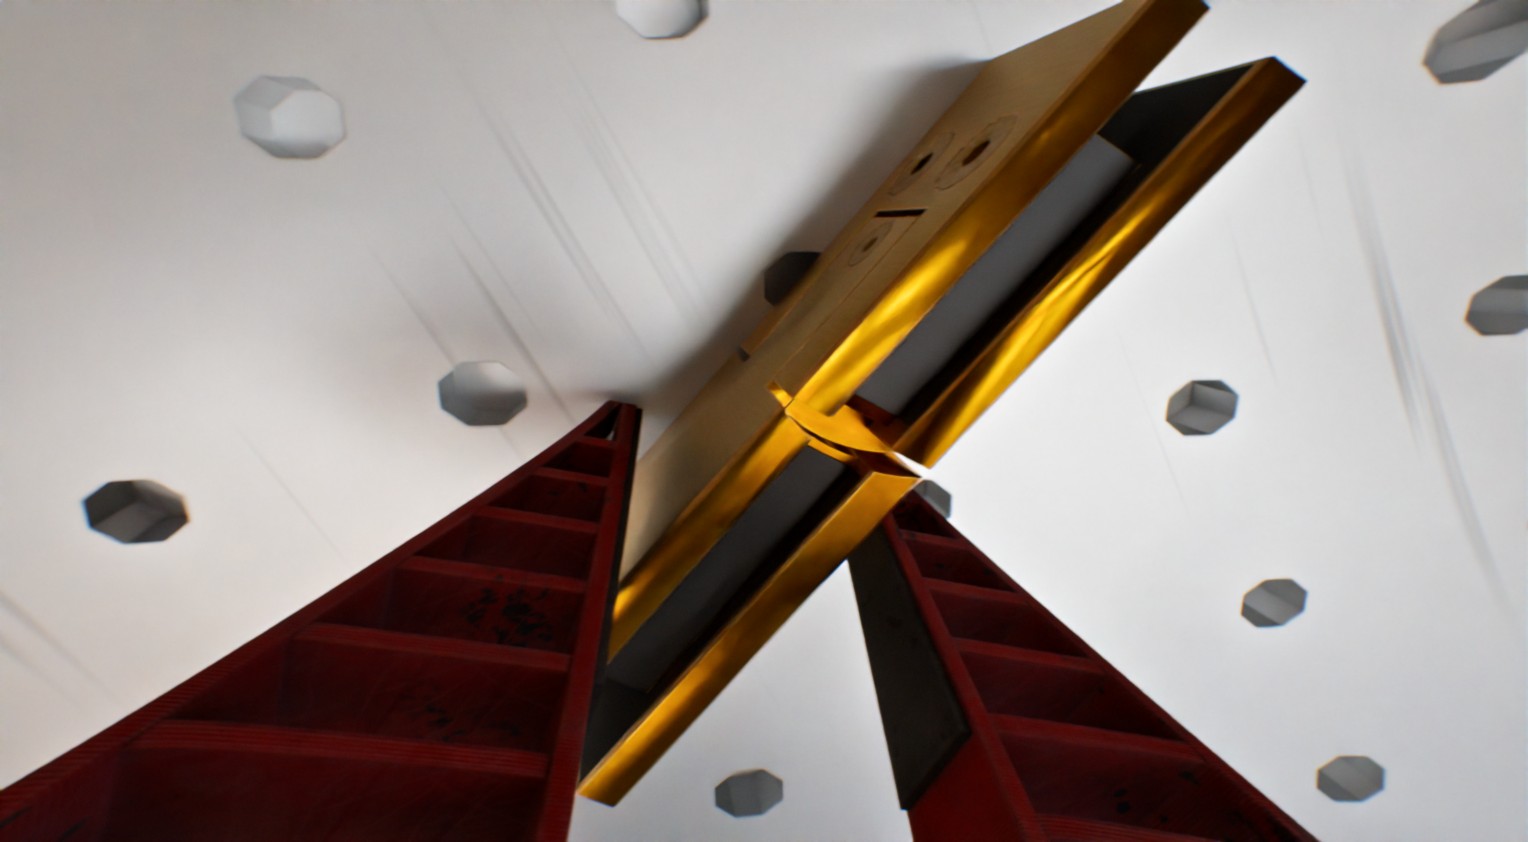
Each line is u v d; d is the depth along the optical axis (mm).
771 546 102
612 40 116
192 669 134
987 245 90
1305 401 148
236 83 111
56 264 115
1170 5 85
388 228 119
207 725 56
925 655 84
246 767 56
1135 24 85
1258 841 75
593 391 130
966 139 104
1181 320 140
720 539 96
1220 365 143
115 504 131
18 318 116
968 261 90
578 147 119
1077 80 87
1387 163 136
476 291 123
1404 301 144
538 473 97
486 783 58
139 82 110
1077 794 81
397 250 120
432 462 129
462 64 114
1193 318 140
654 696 103
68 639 130
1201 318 140
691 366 131
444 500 132
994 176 88
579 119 118
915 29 121
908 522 117
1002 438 142
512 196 120
